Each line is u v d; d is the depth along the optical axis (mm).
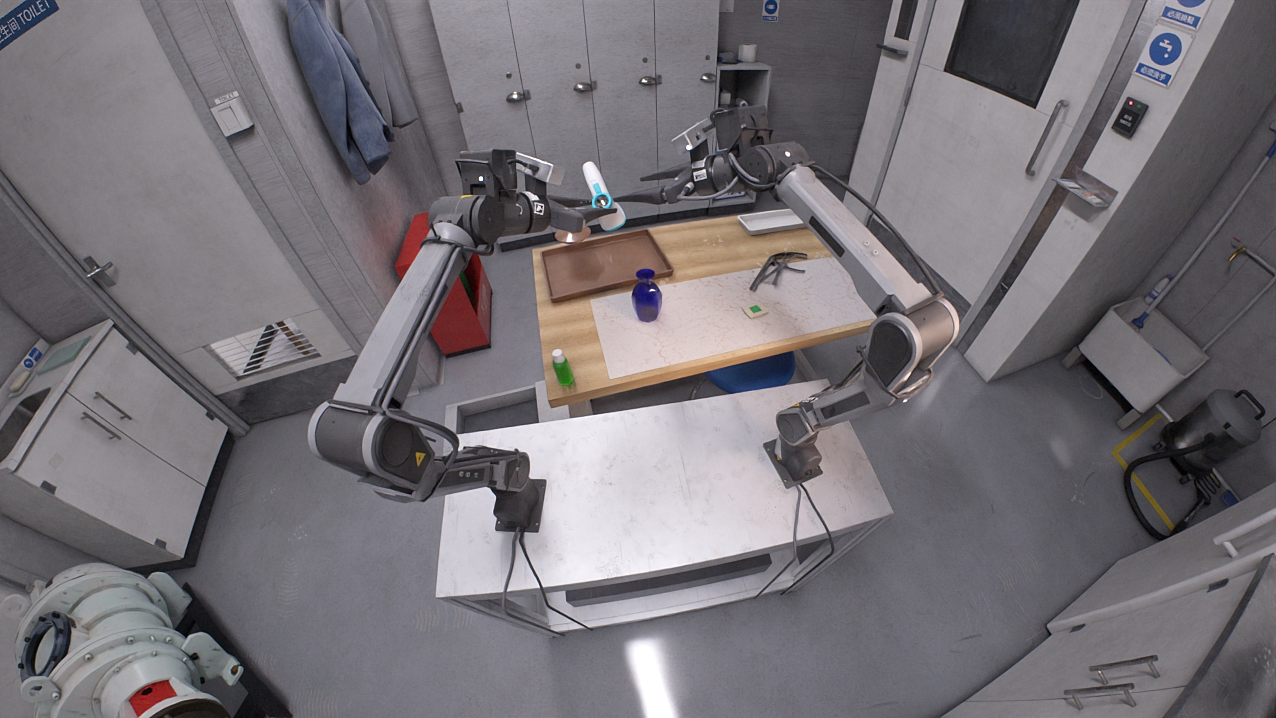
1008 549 1260
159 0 475
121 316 946
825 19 2250
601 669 1073
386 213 1491
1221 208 1145
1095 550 1212
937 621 1125
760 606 1196
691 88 2048
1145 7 682
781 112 2724
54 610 502
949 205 1752
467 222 413
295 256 1111
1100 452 1502
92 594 610
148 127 673
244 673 853
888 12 2269
